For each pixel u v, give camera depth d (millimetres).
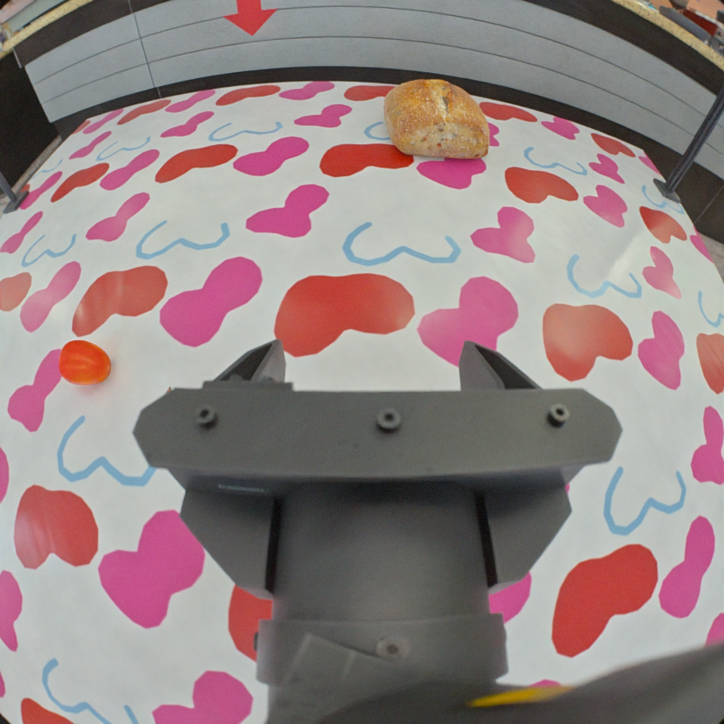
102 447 299
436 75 731
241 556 79
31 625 196
